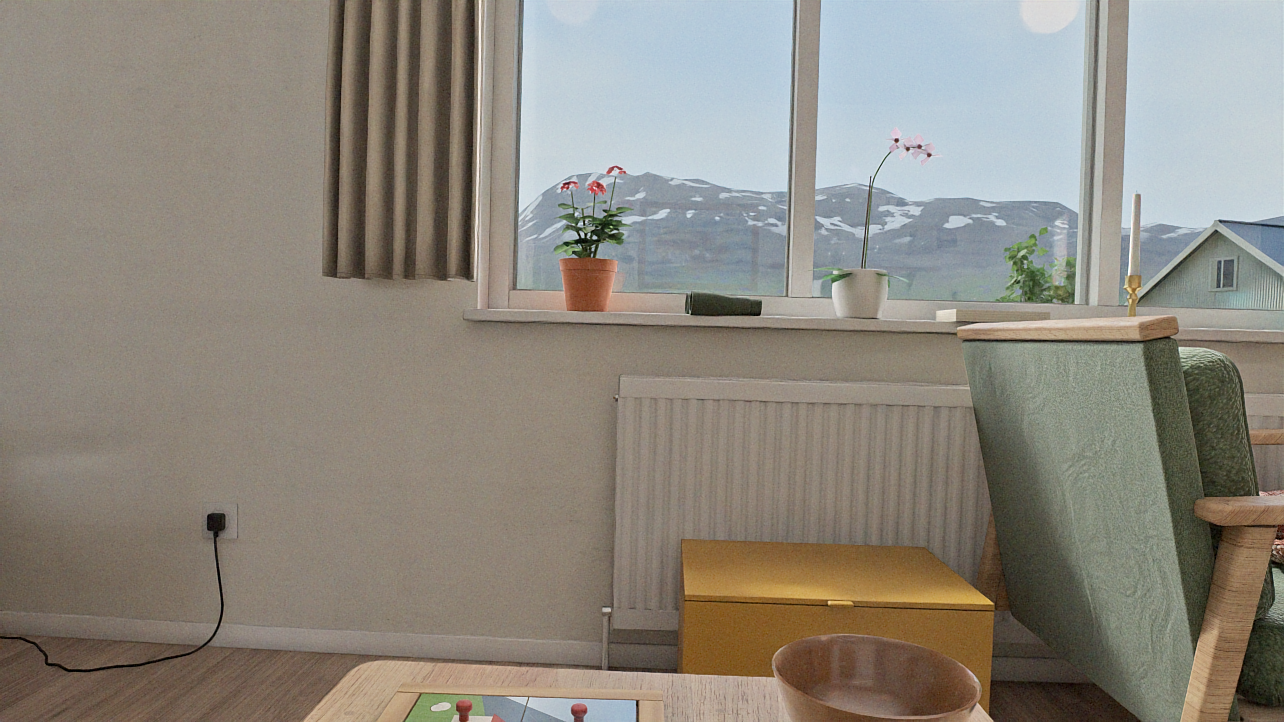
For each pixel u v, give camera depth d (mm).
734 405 1712
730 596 1300
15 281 1864
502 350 1824
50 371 1869
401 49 1625
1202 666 955
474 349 1826
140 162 1842
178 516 1869
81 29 1836
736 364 1804
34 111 1848
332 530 1855
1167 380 962
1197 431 1001
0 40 1845
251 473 1858
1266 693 1015
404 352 1833
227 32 1823
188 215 1842
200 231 1842
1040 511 1360
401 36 1624
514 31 1891
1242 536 933
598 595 1836
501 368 1826
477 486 1838
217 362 1852
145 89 1835
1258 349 1757
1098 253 1861
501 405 1829
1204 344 1761
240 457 1858
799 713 562
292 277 1837
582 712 605
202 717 1524
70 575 1885
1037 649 1800
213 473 1862
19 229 1859
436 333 1829
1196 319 1852
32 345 1868
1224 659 937
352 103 1622
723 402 1709
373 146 1612
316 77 1818
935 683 621
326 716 633
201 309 1848
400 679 707
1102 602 1198
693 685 713
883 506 1709
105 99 1840
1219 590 951
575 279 1740
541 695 658
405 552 1850
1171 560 992
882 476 1702
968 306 1872
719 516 1719
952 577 1428
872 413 1703
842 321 1727
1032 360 1278
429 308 1827
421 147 1618
